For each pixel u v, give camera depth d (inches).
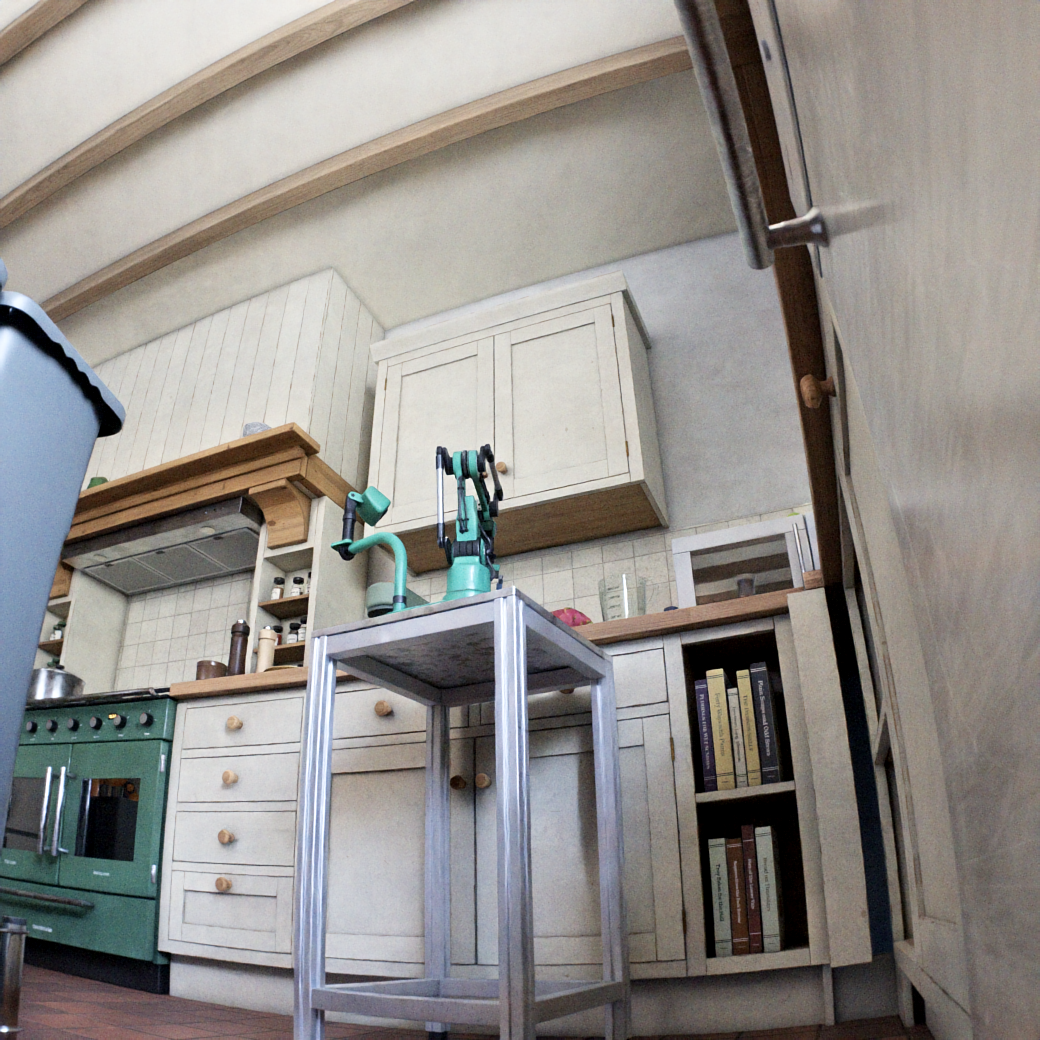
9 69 83.34
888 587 30.99
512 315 107.44
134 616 130.28
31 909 82.07
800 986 54.82
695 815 62.53
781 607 65.84
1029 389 7.12
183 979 74.57
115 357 137.80
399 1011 44.25
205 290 124.90
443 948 61.91
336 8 80.35
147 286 122.80
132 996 68.96
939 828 23.68
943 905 23.62
